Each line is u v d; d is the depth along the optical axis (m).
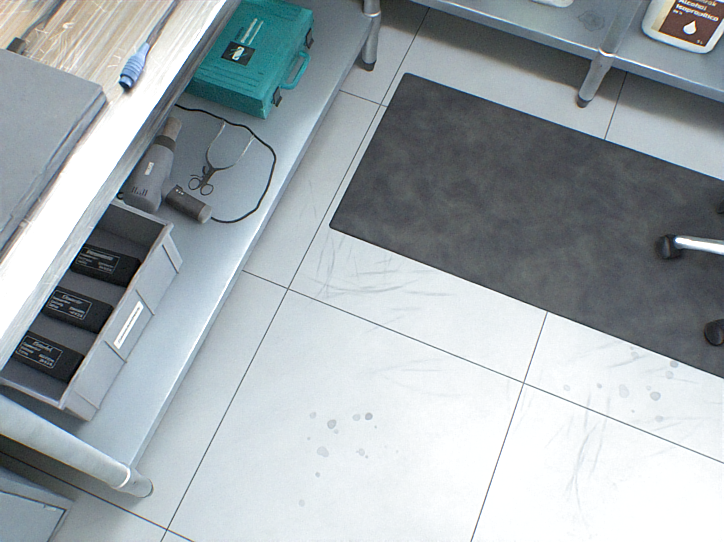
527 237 1.820
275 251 1.798
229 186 1.620
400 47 2.077
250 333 1.707
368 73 2.036
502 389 1.660
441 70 2.045
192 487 1.559
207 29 0.937
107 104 0.879
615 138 1.957
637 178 1.899
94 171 0.839
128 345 1.424
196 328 1.478
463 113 1.977
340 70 1.762
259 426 1.616
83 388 1.306
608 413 1.641
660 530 1.537
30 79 0.857
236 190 1.616
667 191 1.884
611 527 1.538
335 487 1.563
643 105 2.005
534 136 1.949
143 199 1.522
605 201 1.868
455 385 1.662
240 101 1.658
